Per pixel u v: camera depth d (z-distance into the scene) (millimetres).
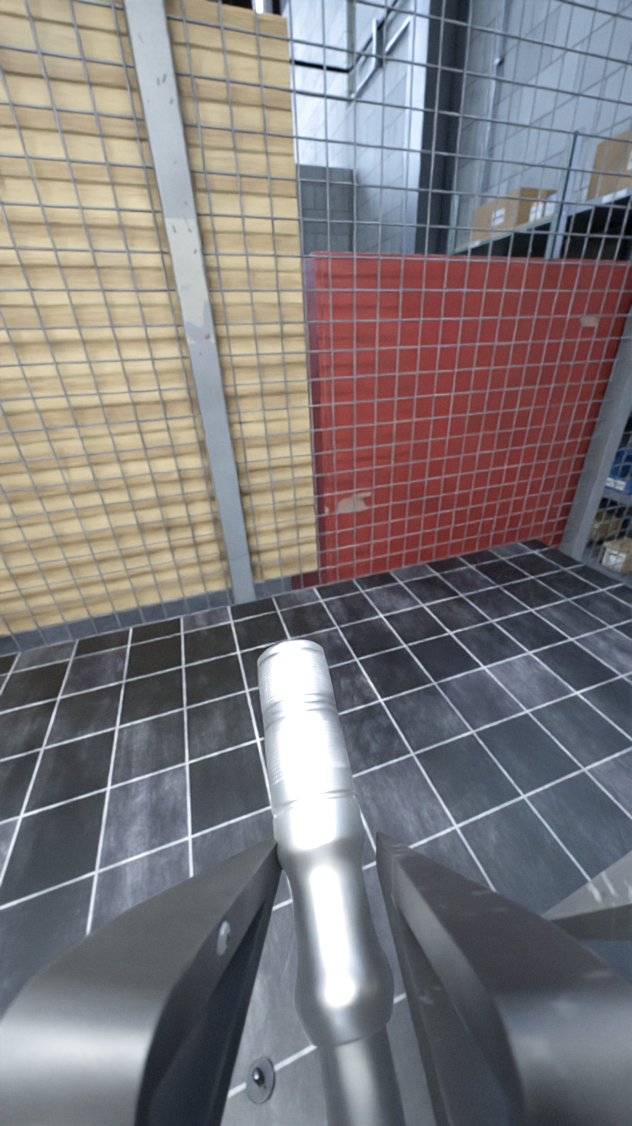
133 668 606
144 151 586
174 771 456
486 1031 52
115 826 406
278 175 650
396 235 3740
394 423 892
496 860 368
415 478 1030
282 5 5392
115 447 724
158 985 52
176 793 434
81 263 619
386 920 333
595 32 1905
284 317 748
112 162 561
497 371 967
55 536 758
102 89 545
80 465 746
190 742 489
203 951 61
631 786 424
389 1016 89
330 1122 80
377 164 3804
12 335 630
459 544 1195
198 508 862
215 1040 73
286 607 734
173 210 587
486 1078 68
